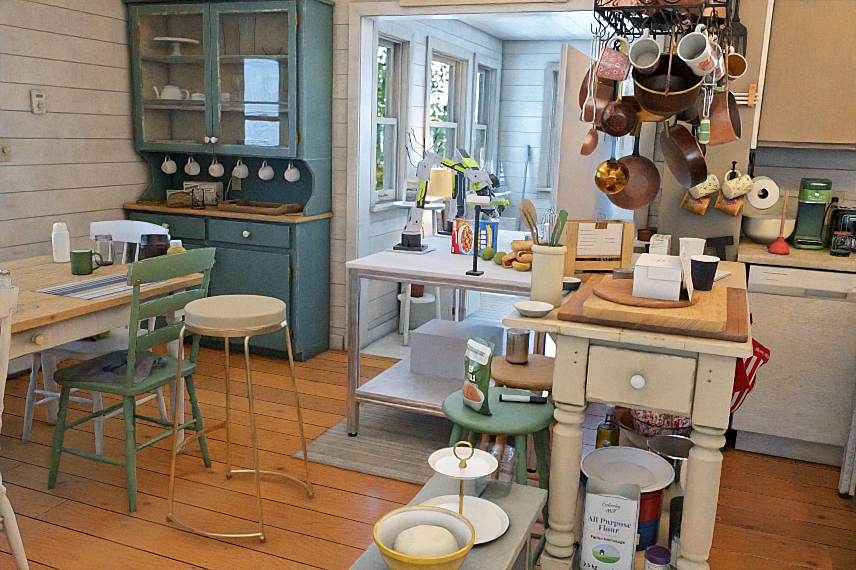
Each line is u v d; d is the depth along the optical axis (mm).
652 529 2163
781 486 3046
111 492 2800
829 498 2957
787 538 2644
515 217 7141
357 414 3369
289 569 2352
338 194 4536
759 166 3655
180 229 4494
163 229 3291
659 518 2183
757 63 3053
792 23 3217
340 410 3700
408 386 3386
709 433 1817
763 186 3193
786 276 3117
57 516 2617
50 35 4014
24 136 3933
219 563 2371
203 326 2429
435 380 3481
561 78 2742
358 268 3194
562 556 2024
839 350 3112
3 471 2936
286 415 3611
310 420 3560
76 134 4242
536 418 2010
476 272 3024
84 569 2314
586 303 1912
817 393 3172
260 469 3032
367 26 4353
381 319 5028
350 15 4281
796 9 3203
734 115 2300
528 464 3072
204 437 2998
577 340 1896
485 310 5915
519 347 2464
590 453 2310
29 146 3967
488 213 3750
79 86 4226
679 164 2417
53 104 4078
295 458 3145
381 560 1532
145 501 2743
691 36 1990
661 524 2313
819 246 3318
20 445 3175
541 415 2033
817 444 3260
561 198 2894
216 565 2360
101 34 4331
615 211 5415
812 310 3122
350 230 4528
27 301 2512
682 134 2357
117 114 4507
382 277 3169
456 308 5161
